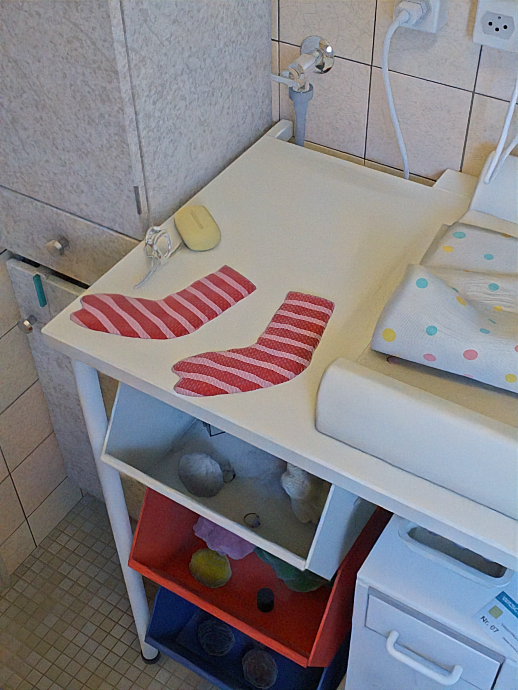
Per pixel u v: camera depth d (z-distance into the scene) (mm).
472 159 1235
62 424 1703
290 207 1204
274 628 1426
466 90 1175
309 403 946
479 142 1212
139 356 1003
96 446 1215
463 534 832
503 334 890
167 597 1581
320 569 1129
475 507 846
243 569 1505
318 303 1048
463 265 1033
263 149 1311
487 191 1135
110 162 1133
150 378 978
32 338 1551
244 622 1353
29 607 1767
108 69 1030
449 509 845
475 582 1010
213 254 1134
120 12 986
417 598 997
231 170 1272
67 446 1754
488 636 962
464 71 1159
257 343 1005
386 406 844
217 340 1019
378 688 1185
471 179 1243
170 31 1074
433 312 893
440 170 1275
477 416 825
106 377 1492
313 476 1186
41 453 1751
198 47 1137
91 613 1755
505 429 812
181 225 1140
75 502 1937
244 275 1102
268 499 1292
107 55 1017
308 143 1379
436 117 1225
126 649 1699
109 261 1273
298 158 1291
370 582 1015
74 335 1031
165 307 1051
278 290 1080
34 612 1759
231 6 1168
